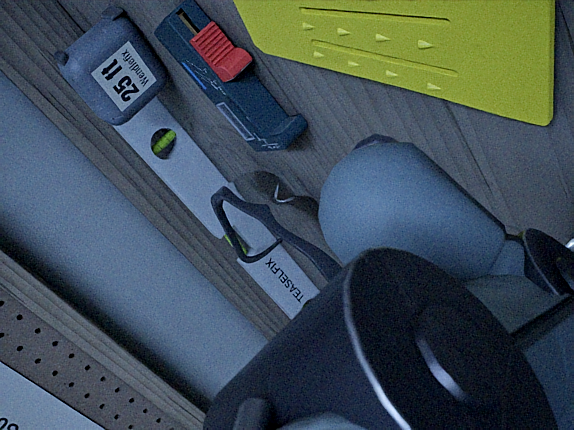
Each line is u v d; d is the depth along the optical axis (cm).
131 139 56.5
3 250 57.5
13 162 58.6
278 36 24.7
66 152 61.2
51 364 62.3
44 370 62.0
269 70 33.3
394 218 5.6
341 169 6.0
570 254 6.6
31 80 56.1
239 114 36.0
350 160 6.0
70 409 64.3
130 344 69.8
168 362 73.2
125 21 43.4
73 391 64.3
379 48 21.2
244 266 67.4
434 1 17.8
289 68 31.3
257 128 35.6
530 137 21.4
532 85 18.2
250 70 35.0
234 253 72.7
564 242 22.7
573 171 21.1
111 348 65.2
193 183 61.0
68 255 63.6
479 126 23.1
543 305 5.1
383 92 26.3
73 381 64.0
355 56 22.5
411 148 5.9
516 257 5.7
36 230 61.2
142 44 44.6
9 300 58.6
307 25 22.7
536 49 17.0
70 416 64.4
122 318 68.6
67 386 63.8
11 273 57.7
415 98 24.8
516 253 5.8
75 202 62.8
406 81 21.8
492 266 5.7
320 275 66.4
